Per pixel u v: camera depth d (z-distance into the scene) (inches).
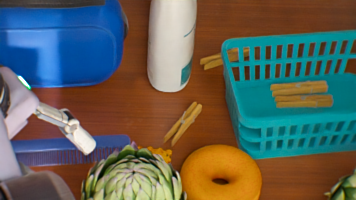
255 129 44.93
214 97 46.48
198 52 48.70
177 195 36.79
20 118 25.47
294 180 43.01
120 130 44.64
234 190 40.42
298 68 48.23
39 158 43.02
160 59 44.81
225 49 44.38
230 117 45.58
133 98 46.16
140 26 49.90
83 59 44.35
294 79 46.98
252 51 45.53
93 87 46.56
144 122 45.08
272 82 46.89
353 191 37.94
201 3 51.47
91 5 43.83
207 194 40.27
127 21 45.47
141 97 46.24
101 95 46.20
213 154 41.81
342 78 47.48
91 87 46.55
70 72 44.79
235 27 50.21
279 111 45.84
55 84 45.67
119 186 36.12
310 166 43.65
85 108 45.53
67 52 43.89
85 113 45.30
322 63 46.69
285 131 42.24
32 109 25.56
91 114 45.28
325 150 44.14
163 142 44.16
